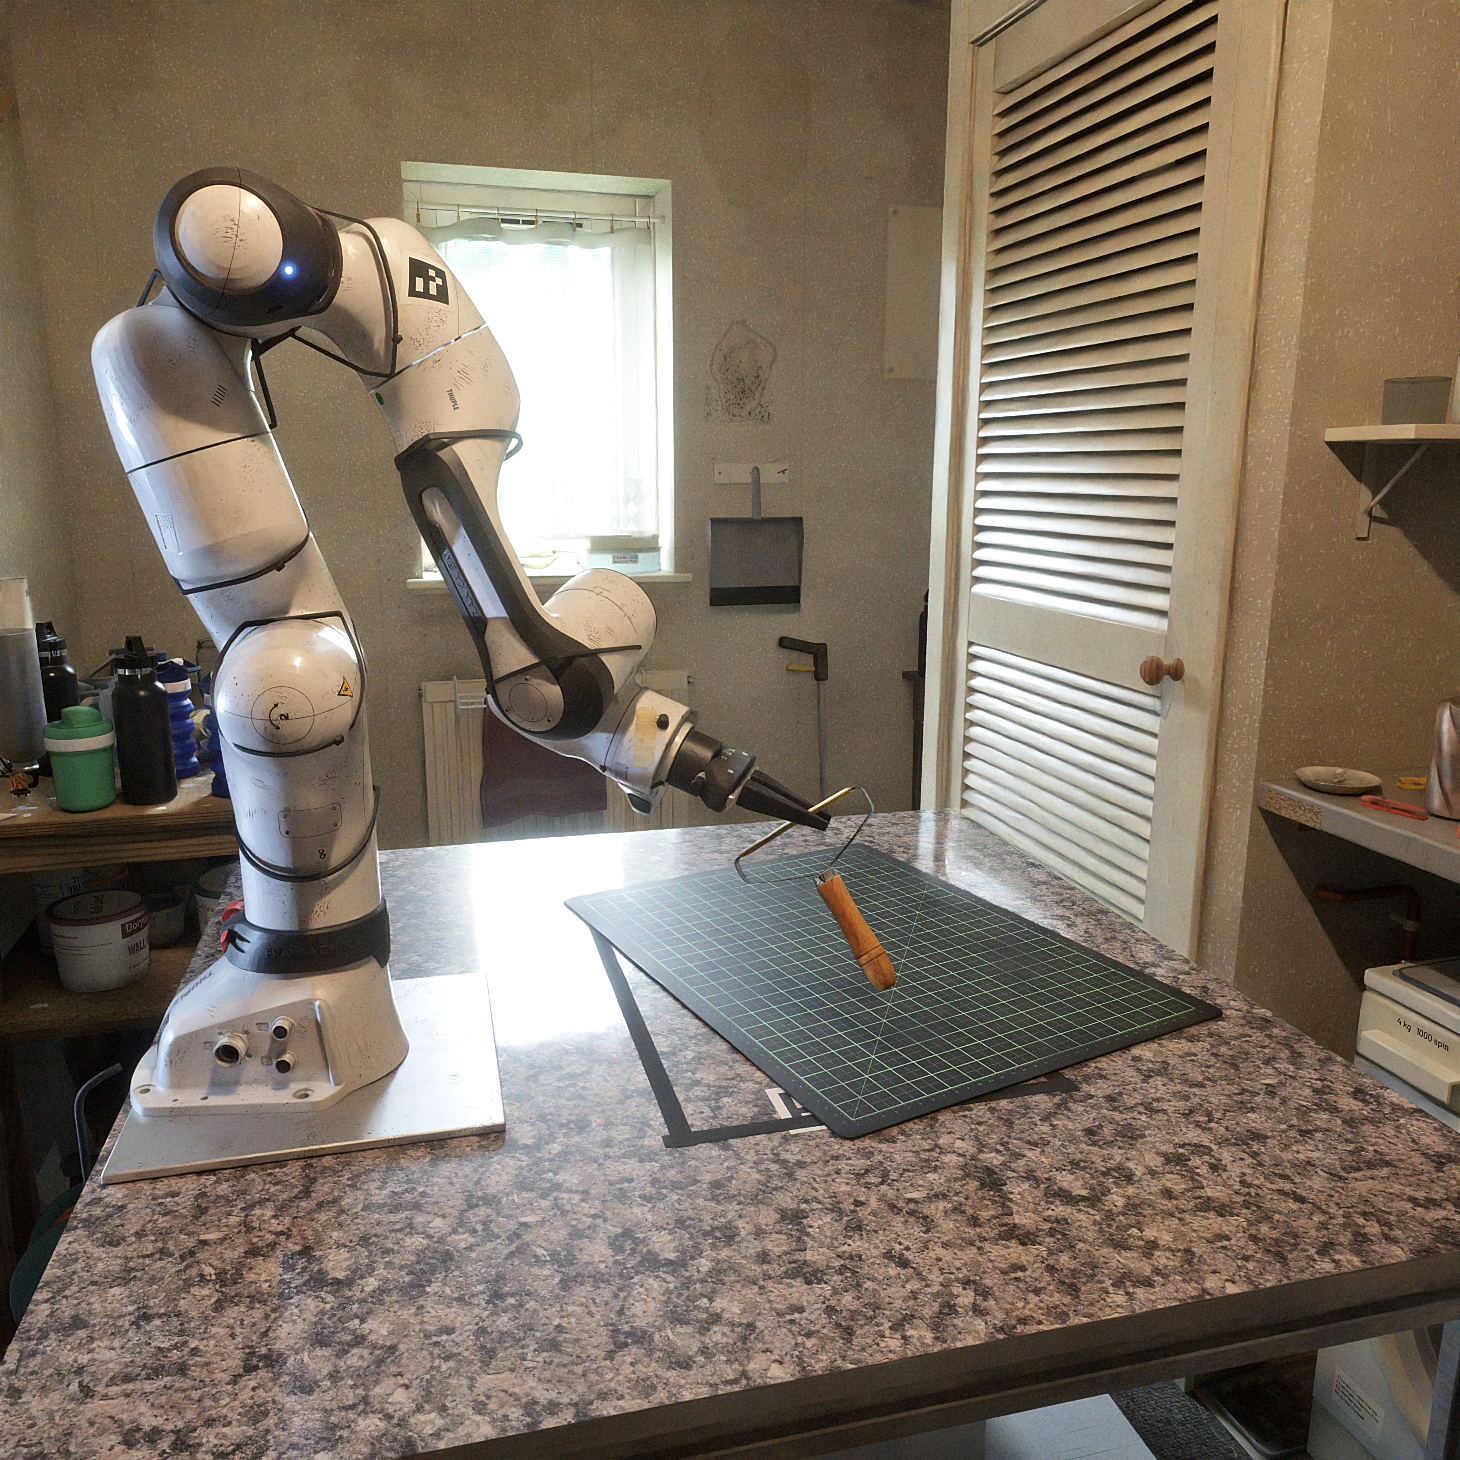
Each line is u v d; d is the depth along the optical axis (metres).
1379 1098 0.981
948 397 2.140
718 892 1.445
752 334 2.901
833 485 3.040
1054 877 1.509
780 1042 1.068
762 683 3.098
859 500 3.069
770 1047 1.059
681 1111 0.959
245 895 0.964
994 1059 1.038
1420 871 1.582
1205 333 1.498
